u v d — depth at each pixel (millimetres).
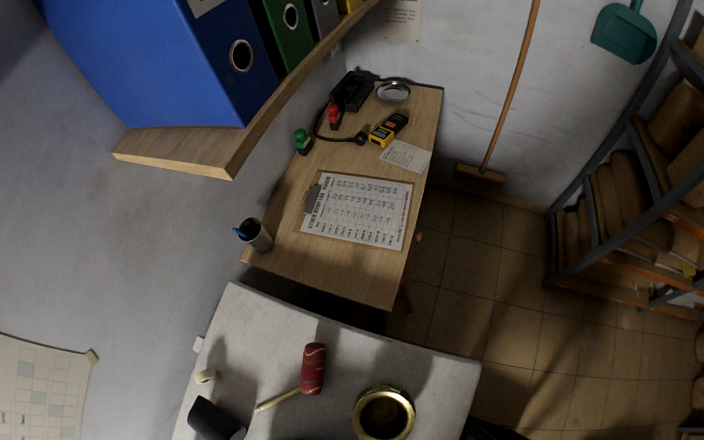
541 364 1026
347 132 882
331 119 850
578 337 1029
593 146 831
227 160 217
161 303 463
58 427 174
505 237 1386
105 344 321
